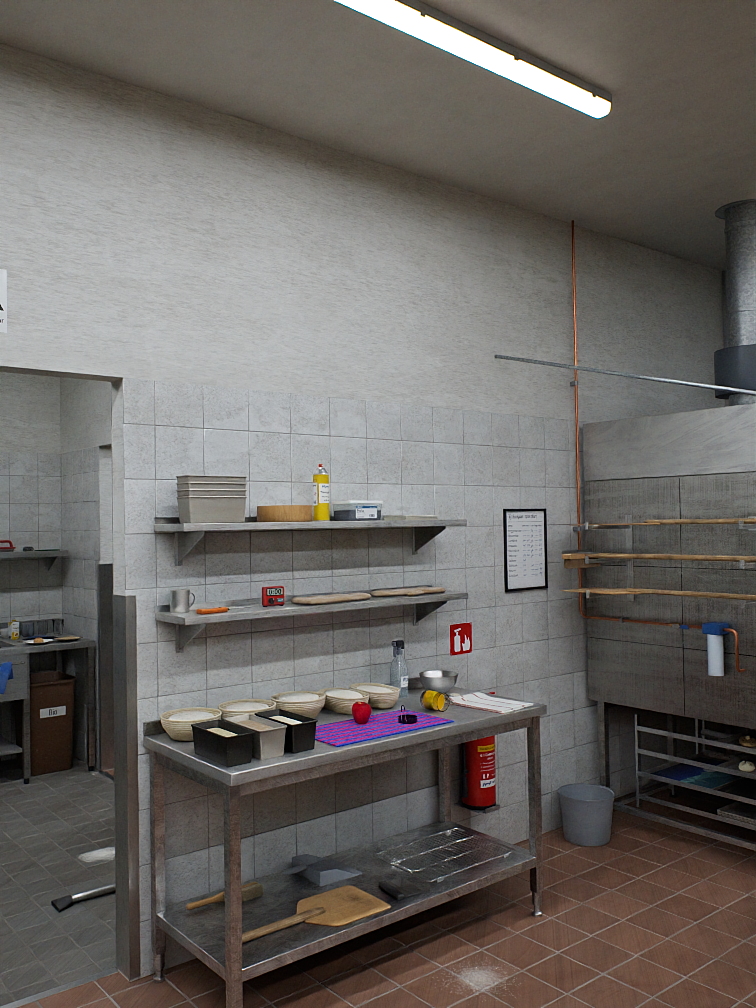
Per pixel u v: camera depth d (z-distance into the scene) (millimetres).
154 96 3299
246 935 2924
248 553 3507
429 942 3420
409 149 3850
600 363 4986
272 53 3046
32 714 5782
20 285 2973
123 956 3196
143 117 3269
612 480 4667
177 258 3342
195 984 3135
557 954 3312
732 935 3437
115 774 3252
